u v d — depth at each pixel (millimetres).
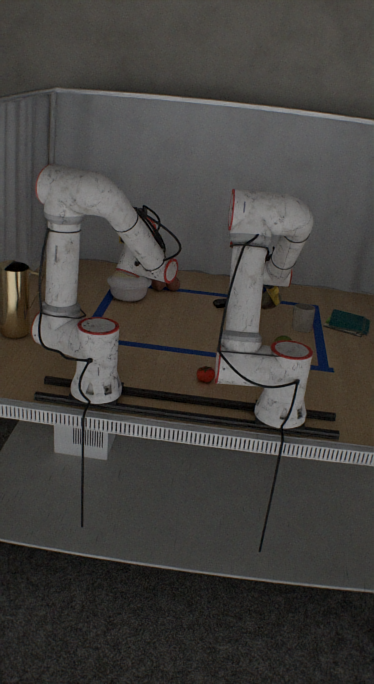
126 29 2720
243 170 2796
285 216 1700
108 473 2574
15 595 2229
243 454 2774
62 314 1808
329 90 2746
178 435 1810
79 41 2761
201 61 2751
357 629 2203
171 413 1828
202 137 2749
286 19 2634
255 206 1697
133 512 2372
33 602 2209
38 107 2641
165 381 2034
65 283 1785
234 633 2162
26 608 2180
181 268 3009
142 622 2177
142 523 2320
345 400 2016
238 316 1737
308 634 2174
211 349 2270
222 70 2759
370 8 2572
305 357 1726
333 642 2145
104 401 1831
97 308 2516
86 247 3027
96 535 2240
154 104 2701
